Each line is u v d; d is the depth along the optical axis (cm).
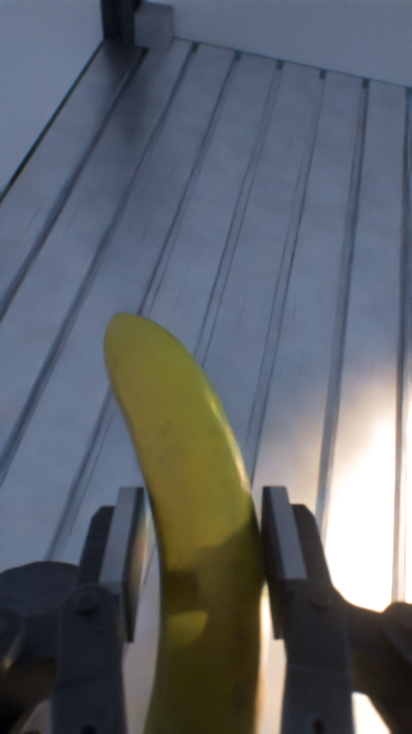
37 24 48.9
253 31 64.5
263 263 48.0
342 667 10.3
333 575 34.2
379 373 42.9
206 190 52.4
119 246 47.3
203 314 44.3
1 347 40.7
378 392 41.9
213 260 47.6
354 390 41.8
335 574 34.2
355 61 65.0
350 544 35.4
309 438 39.2
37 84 51.5
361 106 65.1
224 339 43.1
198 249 48.1
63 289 44.2
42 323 42.2
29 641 11.2
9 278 44.2
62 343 42.8
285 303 45.8
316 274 47.9
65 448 36.9
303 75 65.3
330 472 38.1
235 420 39.4
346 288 48.8
